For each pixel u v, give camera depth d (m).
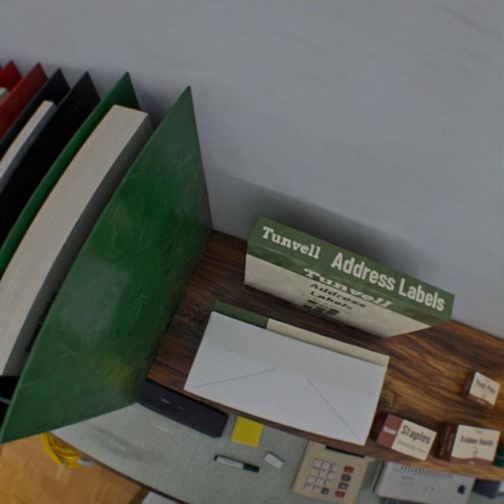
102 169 0.215
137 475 0.772
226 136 0.290
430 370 0.452
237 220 0.455
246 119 0.259
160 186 0.261
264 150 0.290
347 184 0.289
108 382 0.298
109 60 0.239
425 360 0.457
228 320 0.401
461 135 0.185
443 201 0.252
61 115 0.233
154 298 0.353
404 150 0.222
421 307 0.291
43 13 0.197
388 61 0.163
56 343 0.187
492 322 0.431
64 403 0.218
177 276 0.410
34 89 0.259
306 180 0.308
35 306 0.185
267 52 0.190
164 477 0.776
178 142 0.259
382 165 0.247
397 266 0.396
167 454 0.800
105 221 0.200
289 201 0.356
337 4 0.142
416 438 0.390
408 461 0.404
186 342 0.455
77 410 0.244
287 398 0.374
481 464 0.360
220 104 0.252
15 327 0.175
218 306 0.414
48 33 0.220
